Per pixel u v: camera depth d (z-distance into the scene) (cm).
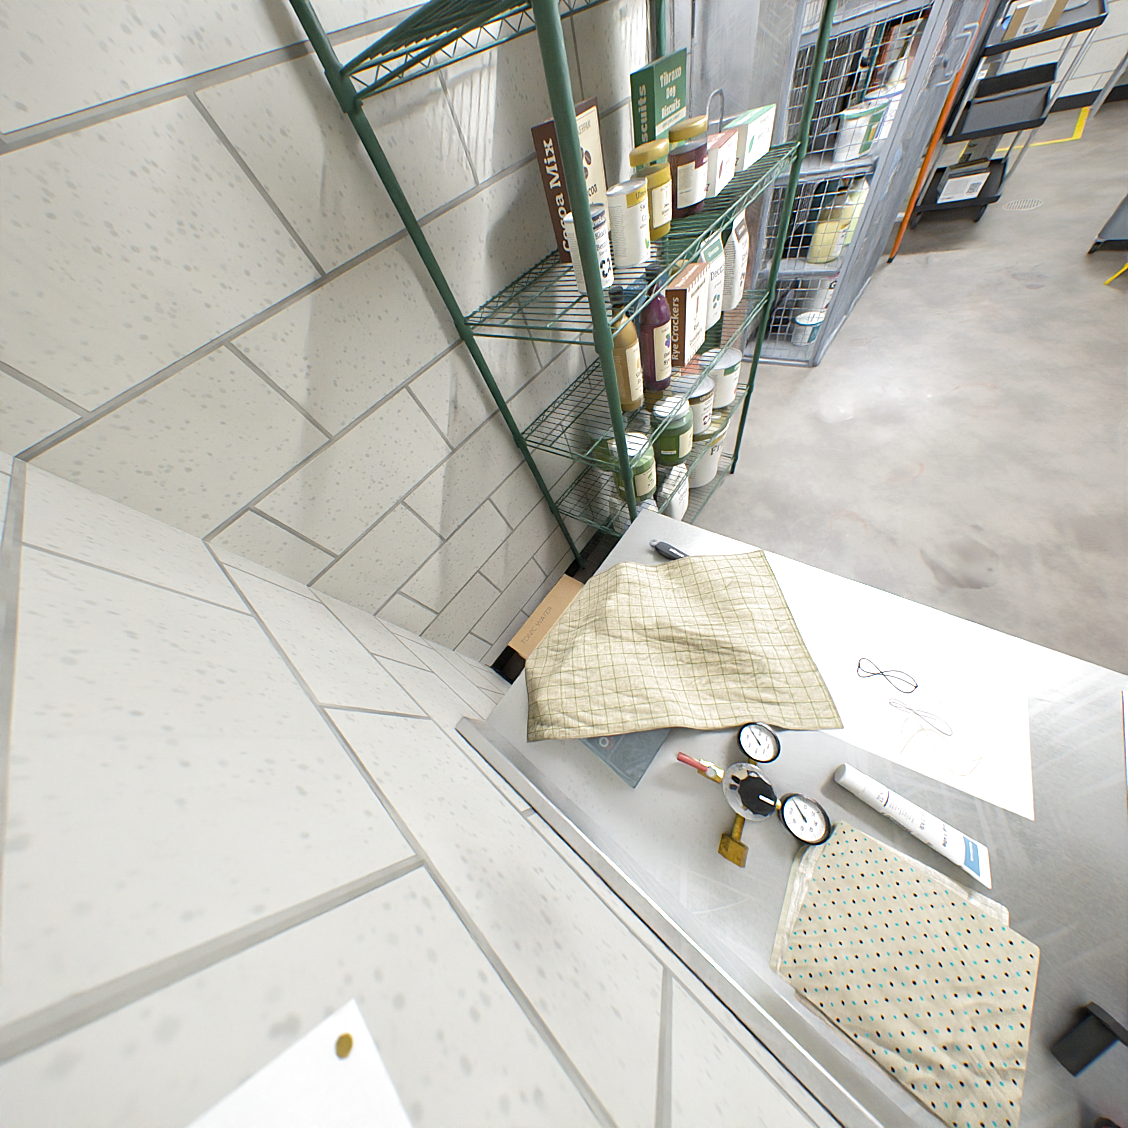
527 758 56.1
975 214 268.6
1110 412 153.8
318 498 70.5
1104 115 303.0
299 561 72.6
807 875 41.2
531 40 66.3
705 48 204.5
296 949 15.8
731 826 45.4
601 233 58.5
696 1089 22.6
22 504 34.2
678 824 46.9
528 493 122.4
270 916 16.3
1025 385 172.6
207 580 45.7
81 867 13.7
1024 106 219.6
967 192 256.9
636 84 73.4
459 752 47.4
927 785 42.9
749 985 34.6
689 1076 23.2
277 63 45.2
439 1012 17.1
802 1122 26.0
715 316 107.9
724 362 127.8
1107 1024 30.4
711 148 72.4
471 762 46.9
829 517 160.3
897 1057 33.1
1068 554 128.0
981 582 130.2
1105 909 34.9
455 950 20.7
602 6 73.8
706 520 176.5
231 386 54.2
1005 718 44.4
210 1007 12.6
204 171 44.3
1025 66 321.6
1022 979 33.8
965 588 130.4
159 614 32.2
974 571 132.8
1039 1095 30.6
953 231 263.4
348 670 48.6
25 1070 9.4
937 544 141.7
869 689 49.6
